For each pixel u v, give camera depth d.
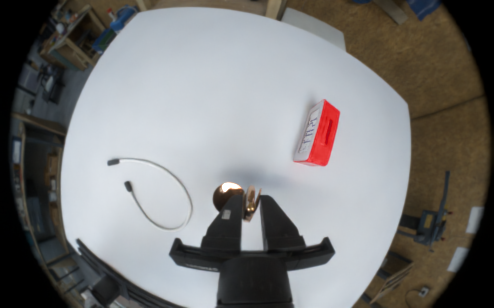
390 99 0.369
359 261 0.282
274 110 0.304
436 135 0.594
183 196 0.264
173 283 0.227
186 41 0.306
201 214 0.263
